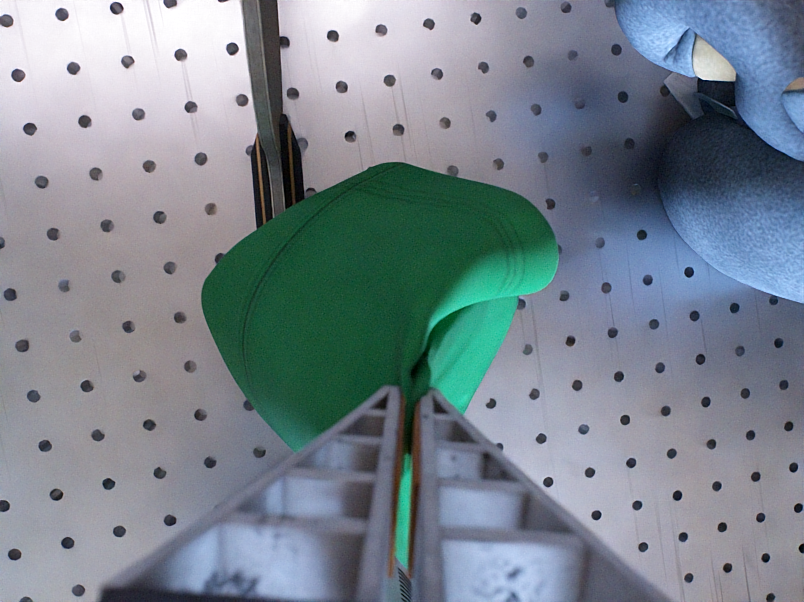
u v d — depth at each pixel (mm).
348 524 79
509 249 171
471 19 339
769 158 259
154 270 314
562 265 346
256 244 228
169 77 309
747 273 302
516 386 346
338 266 190
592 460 356
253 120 317
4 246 314
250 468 328
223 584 80
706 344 362
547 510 87
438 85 329
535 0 334
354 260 187
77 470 315
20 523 313
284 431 213
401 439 110
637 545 363
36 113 302
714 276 359
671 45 275
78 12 301
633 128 347
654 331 356
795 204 251
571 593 79
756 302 364
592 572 77
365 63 323
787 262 269
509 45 333
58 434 312
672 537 366
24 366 308
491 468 104
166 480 322
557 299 346
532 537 79
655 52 280
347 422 114
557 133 340
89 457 315
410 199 205
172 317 317
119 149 308
